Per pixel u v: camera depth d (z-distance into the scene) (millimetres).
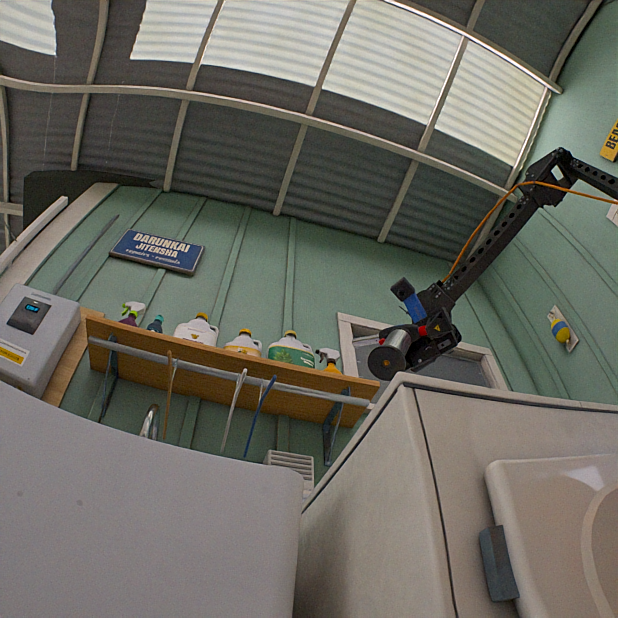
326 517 540
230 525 401
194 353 1151
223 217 2369
